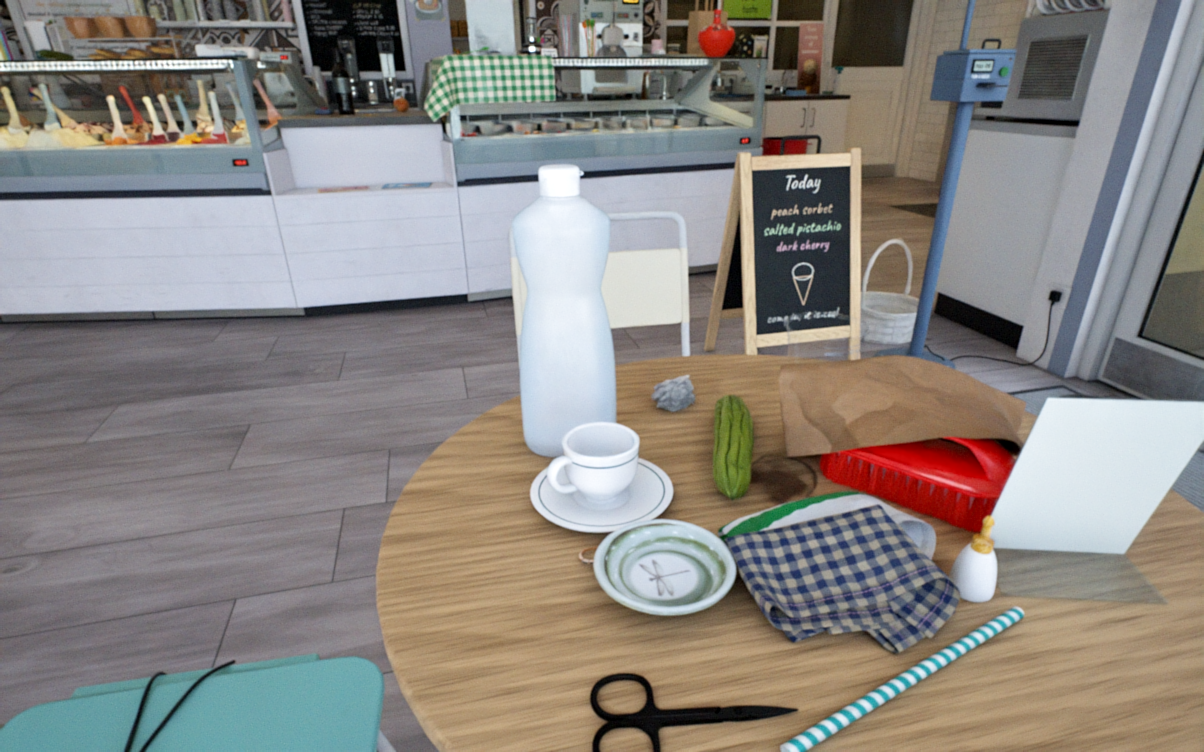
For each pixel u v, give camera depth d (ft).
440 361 8.994
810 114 20.489
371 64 19.023
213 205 9.722
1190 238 8.196
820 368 2.000
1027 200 8.686
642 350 9.275
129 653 4.431
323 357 9.172
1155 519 1.751
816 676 1.305
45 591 4.984
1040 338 8.545
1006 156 8.916
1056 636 1.391
